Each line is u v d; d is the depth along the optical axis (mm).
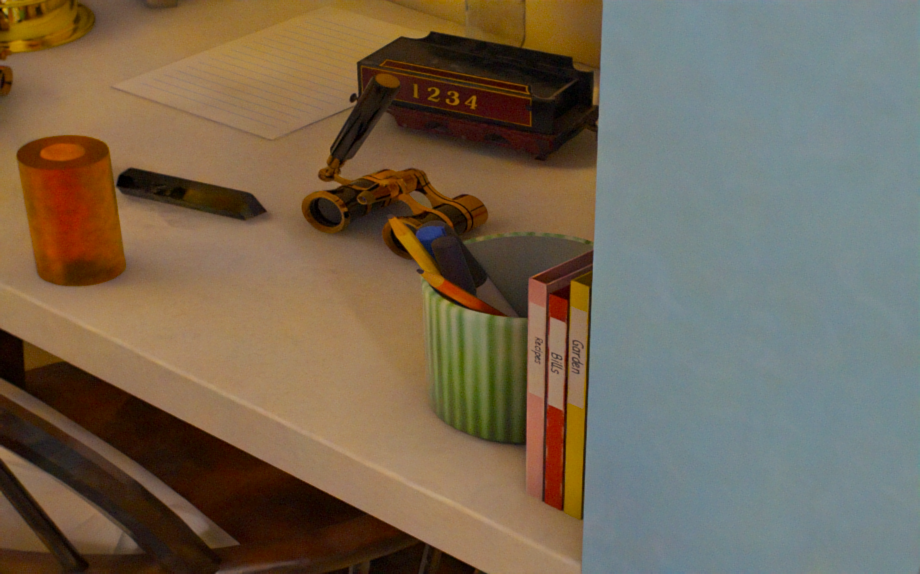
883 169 802
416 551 1592
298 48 1621
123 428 1738
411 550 1594
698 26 826
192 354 1242
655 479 989
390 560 1584
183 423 1743
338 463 1164
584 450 1068
